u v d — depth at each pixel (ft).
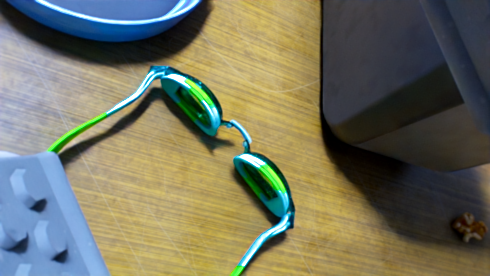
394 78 0.870
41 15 0.827
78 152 0.829
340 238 1.054
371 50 0.976
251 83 1.097
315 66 1.233
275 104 1.110
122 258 0.798
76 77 0.882
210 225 0.904
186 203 0.897
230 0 1.167
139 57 0.969
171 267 0.834
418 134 0.940
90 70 0.902
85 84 0.885
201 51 1.058
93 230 0.791
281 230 0.906
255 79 1.108
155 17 1.019
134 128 0.902
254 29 1.171
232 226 0.928
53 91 0.849
